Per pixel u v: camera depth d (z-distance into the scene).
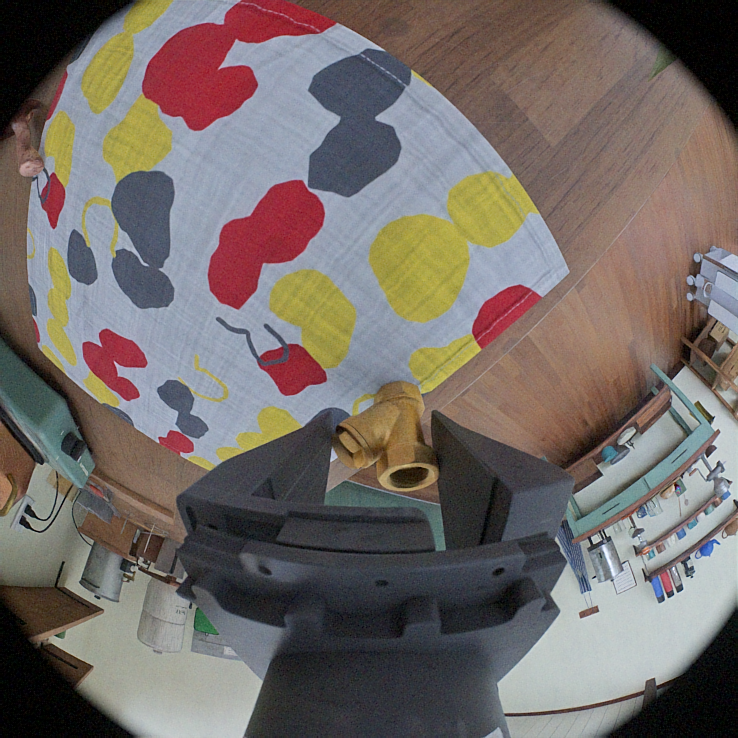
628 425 1.393
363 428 0.111
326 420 0.112
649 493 0.951
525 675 0.926
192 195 0.073
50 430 0.113
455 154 0.070
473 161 0.071
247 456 0.068
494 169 0.072
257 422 0.158
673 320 1.049
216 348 0.121
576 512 1.705
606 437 1.837
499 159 0.070
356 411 0.152
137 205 0.069
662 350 1.233
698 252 0.653
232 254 0.092
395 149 0.070
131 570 0.474
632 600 0.746
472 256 0.097
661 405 1.181
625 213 0.074
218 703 0.422
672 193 0.524
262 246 0.092
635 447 1.511
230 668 0.693
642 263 0.840
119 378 0.132
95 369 0.125
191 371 0.130
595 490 1.694
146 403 0.148
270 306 0.109
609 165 0.060
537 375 1.334
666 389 1.164
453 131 0.064
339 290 0.106
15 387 0.084
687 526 0.679
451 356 0.129
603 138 0.053
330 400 0.146
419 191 0.081
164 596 0.601
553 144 0.062
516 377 1.336
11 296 0.067
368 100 0.057
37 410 0.101
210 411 0.152
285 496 0.065
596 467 1.513
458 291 0.107
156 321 0.108
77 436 0.165
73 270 0.078
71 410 0.161
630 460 1.505
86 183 0.052
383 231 0.091
